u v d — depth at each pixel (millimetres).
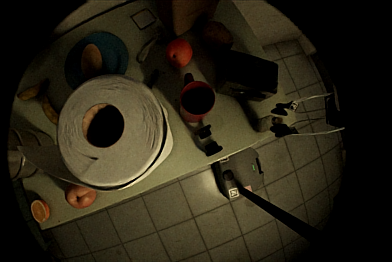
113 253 1158
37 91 405
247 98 418
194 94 412
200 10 368
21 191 1039
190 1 316
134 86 150
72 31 430
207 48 431
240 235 1168
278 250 1167
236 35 433
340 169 1183
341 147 1187
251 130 428
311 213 1174
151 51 430
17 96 403
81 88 149
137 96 149
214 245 1165
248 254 1165
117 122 225
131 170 148
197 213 1169
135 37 431
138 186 424
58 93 426
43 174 422
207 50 431
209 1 347
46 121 425
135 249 1160
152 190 1169
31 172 344
